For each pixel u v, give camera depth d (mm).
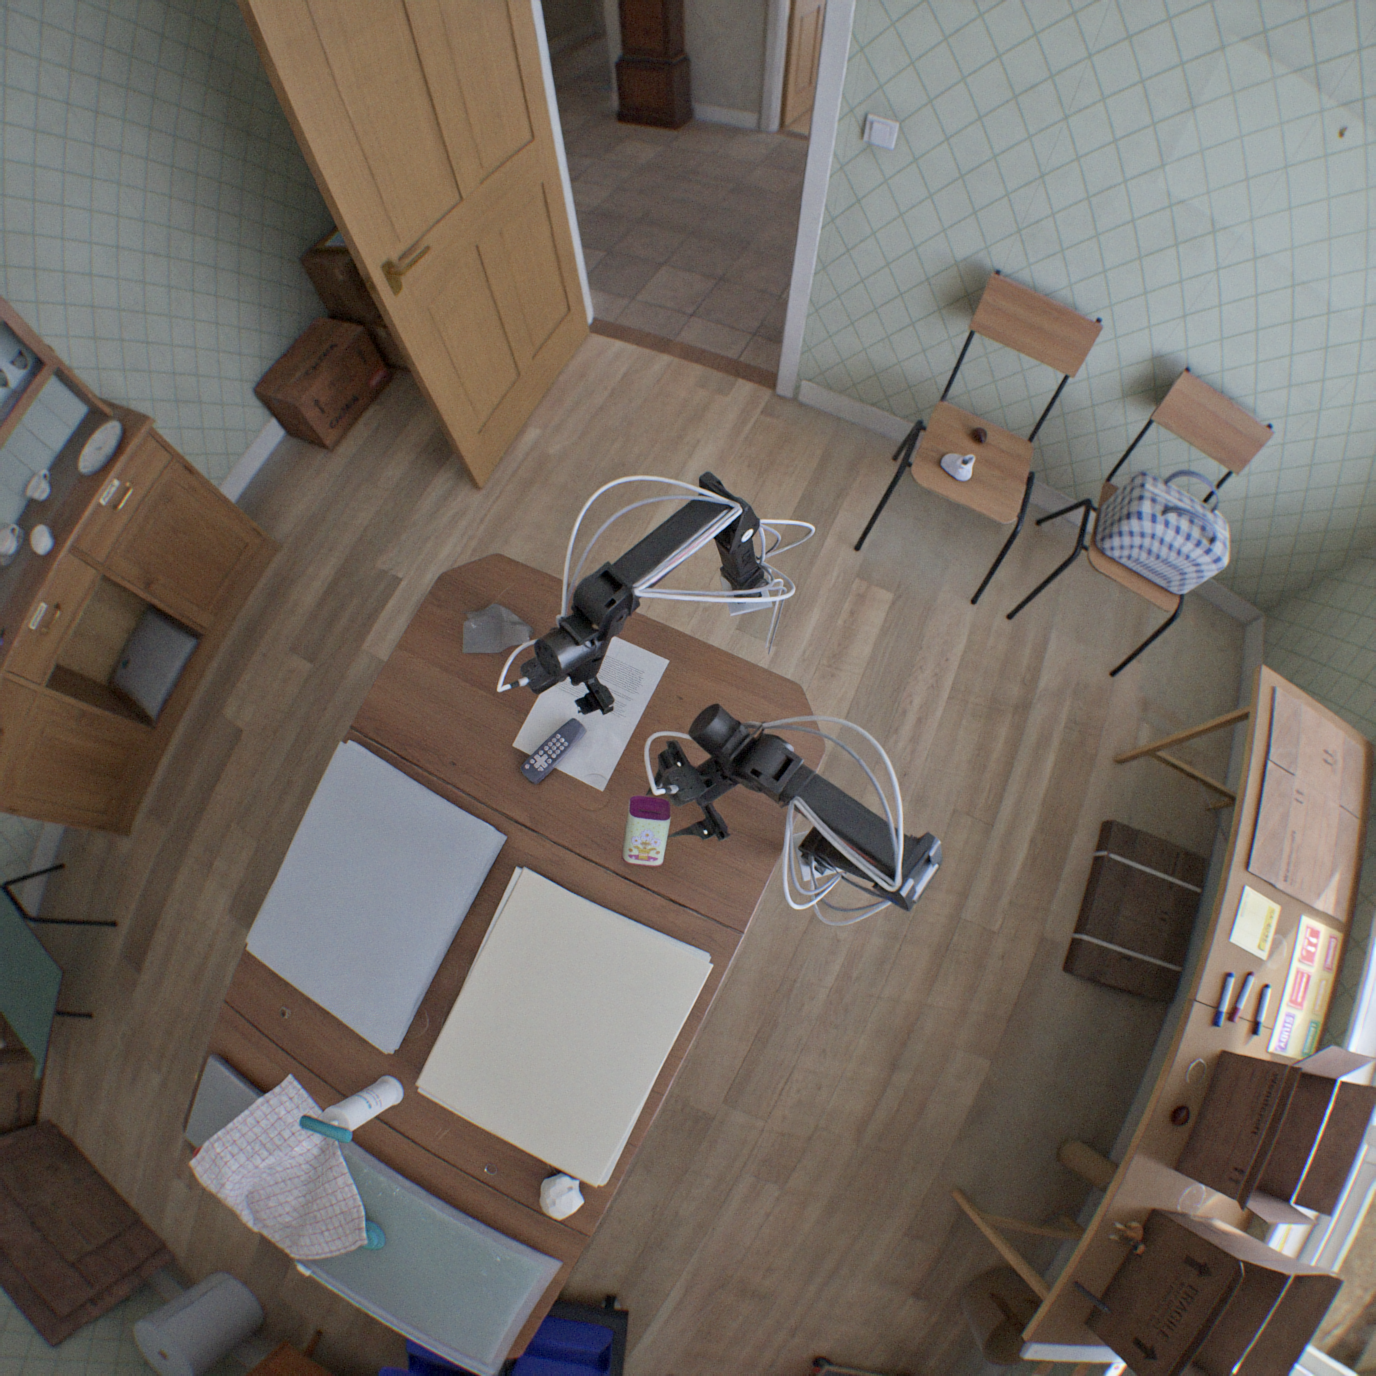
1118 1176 994
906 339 1894
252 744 1997
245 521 1982
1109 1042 1724
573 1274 1521
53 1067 1570
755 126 3082
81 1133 1497
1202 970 1110
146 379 1607
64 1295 833
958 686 2070
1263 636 2013
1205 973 1101
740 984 1807
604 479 2289
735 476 2293
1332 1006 1051
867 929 1852
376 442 2360
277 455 2360
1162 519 1471
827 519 2244
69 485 1323
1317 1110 819
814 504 2261
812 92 3107
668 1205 1603
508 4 1050
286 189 1688
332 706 2039
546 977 1091
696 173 2926
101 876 1833
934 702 2054
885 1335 1441
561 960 1101
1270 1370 471
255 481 2323
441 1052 1045
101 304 1267
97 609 1782
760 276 2634
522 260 1836
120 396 1534
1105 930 1770
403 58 929
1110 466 1924
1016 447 1823
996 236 1395
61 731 1463
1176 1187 957
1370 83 416
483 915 1148
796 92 2955
